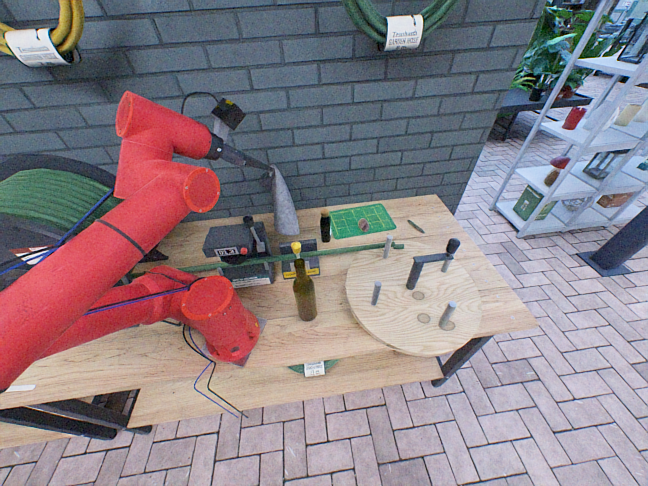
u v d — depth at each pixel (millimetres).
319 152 960
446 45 767
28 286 269
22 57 563
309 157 969
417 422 1182
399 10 695
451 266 803
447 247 644
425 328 659
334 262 900
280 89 794
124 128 418
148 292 543
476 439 1128
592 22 1360
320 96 823
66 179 626
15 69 679
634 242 1564
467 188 2552
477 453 1094
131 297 508
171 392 1144
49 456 1151
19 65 675
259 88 784
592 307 1560
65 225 559
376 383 1134
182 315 567
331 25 699
